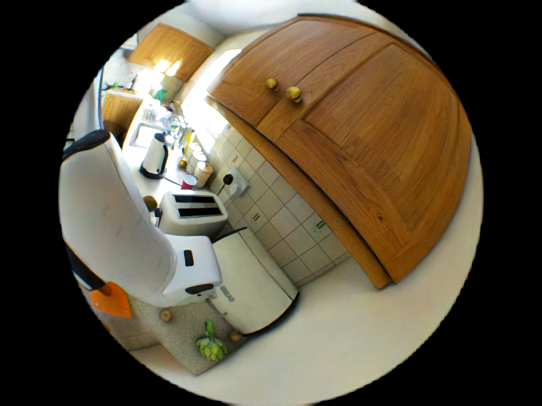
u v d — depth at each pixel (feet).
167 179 1.941
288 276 1.860
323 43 0.563
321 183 0.693
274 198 1.974
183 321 0.685
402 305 0.260
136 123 1.908
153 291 0.193
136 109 3.035
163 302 0.229
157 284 0.211
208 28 2.155
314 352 0.370
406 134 0.421
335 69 0.579
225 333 0.846
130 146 1.500
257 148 0.975
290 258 1.849
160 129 2.864
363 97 0.530
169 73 3.278
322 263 1.621
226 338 0.791
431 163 0.336
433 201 0.344
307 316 0.881
